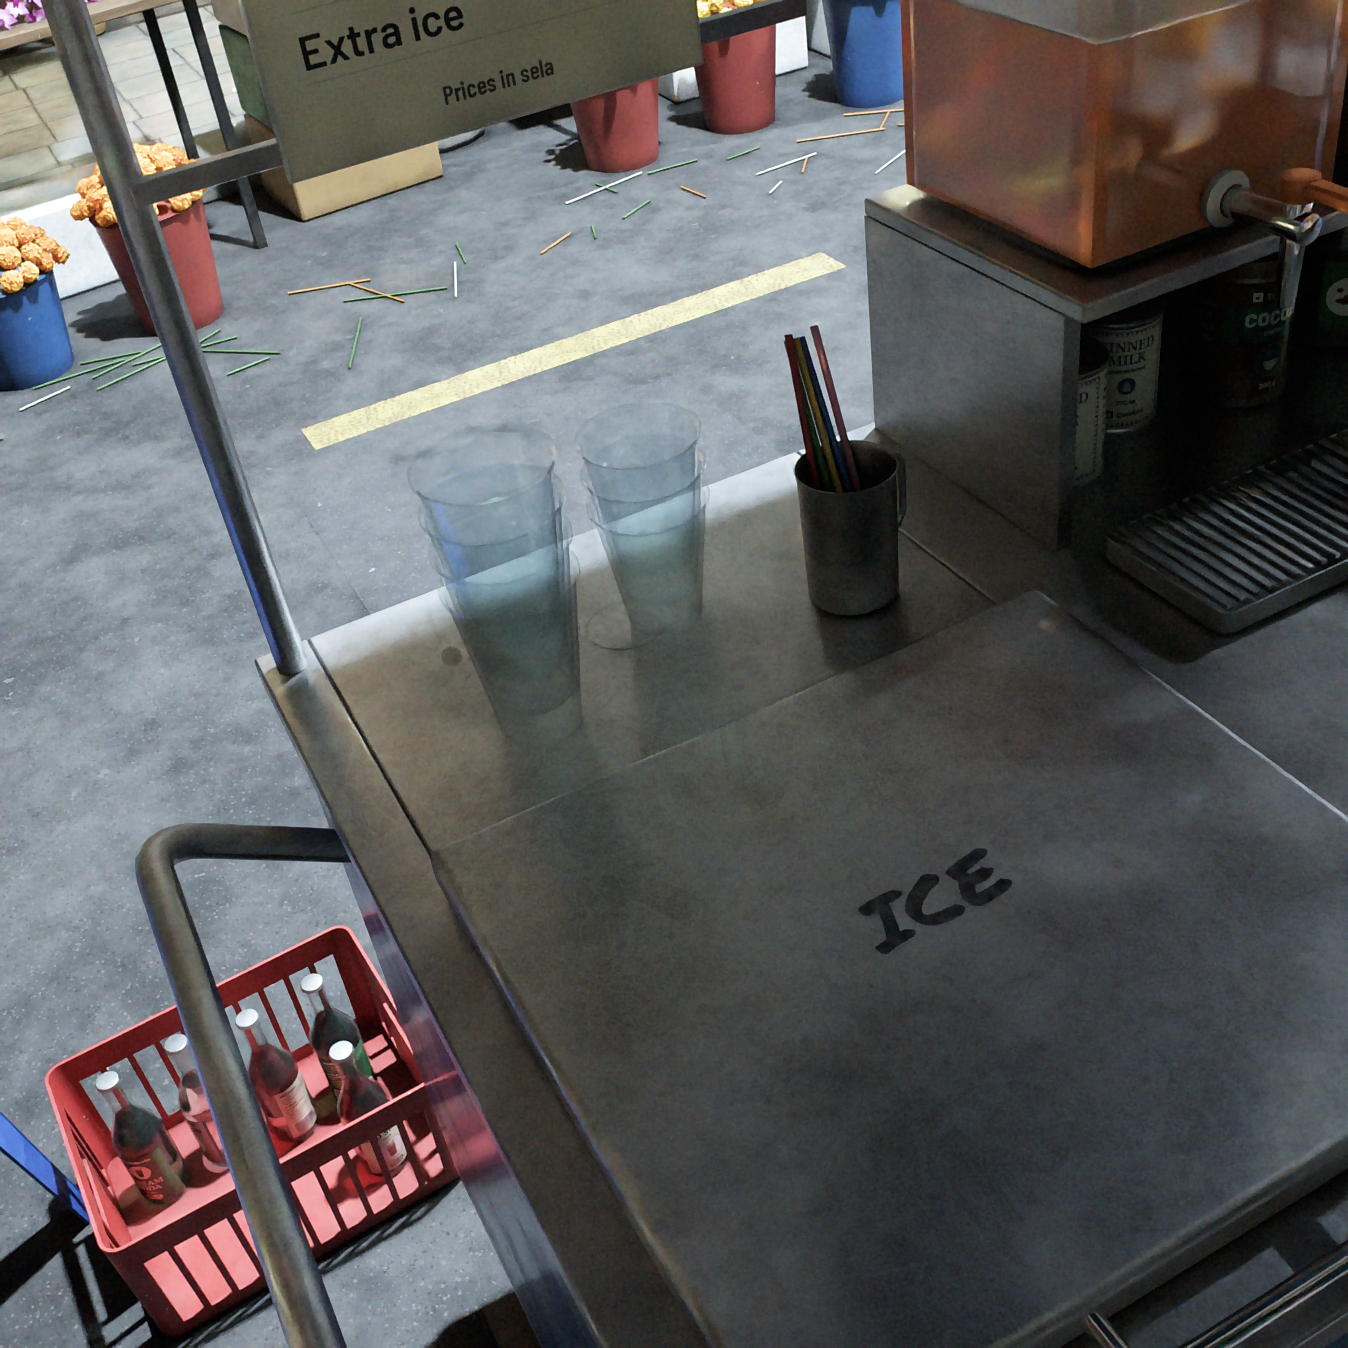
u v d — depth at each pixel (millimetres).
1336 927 790
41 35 3795
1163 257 1047
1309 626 1041
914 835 884
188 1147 1904
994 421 1156
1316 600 1063
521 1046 845
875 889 854
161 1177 1808
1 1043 2100
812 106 4762
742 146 4554
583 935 856
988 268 1087
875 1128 732
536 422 3334
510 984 836
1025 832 874
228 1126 812
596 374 3480
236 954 2178
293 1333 714
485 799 1012
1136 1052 746
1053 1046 755
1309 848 835
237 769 2513
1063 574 1126
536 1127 801
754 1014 796
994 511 1204
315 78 923
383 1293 1724
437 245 4245
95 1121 1863
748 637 1115
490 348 3665
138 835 2414
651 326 3641
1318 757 940
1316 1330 662
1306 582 1049
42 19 3853
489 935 865
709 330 3584
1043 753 924
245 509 1066
